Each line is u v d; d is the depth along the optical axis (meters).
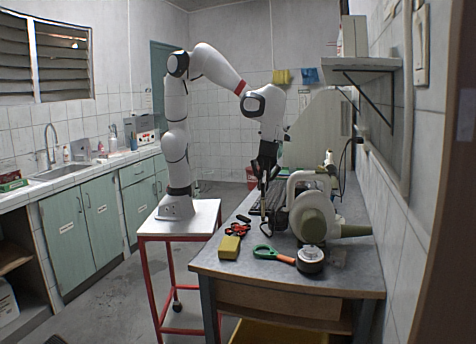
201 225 1.234
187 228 1.209
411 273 0.419
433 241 0.329
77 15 2.234
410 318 0.391
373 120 0.954
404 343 0.401
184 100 1.234
